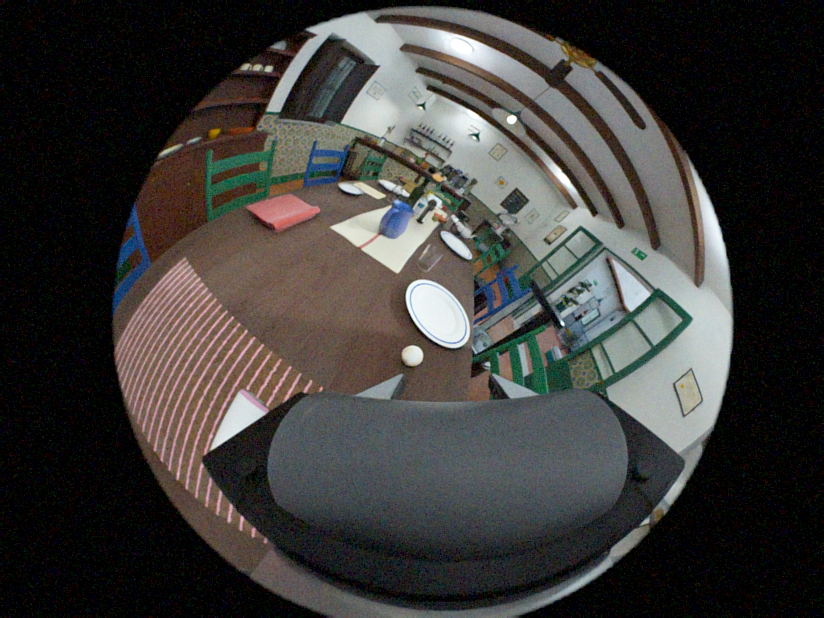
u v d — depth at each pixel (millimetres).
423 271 684
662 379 456
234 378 172
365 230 618
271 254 330
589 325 5468
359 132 1921
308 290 356
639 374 743
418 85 1432
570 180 1820
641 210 645
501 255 1536
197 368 121
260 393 194
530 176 3168
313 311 340
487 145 2947
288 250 369
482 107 1690
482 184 3759
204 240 190
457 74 873
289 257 362
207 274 188
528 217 3963
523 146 2188
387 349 403
